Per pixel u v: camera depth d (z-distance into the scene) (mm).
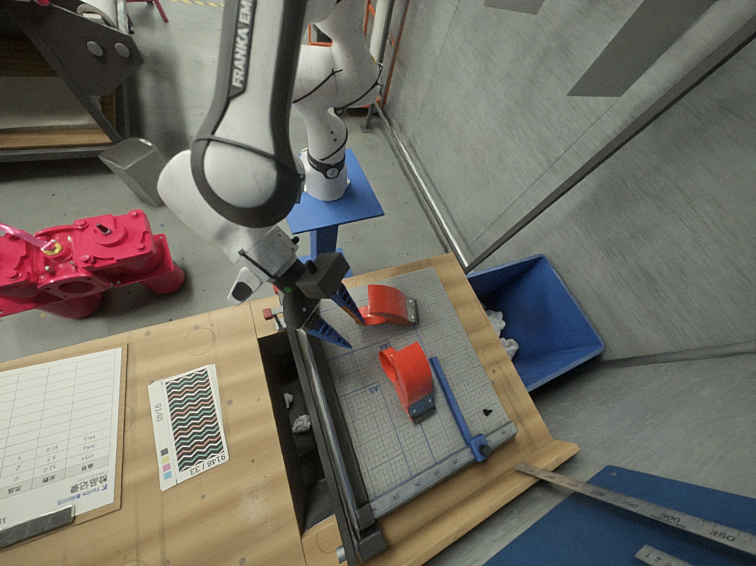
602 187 1078
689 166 849
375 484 515
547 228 1336
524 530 485
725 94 753
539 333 1444
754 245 772
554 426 848
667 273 962
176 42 2292
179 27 2386
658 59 853
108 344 557
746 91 721
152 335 582
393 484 522
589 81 761
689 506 389
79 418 494
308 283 330
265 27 206
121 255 1029
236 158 220
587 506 462
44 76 1564
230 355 600
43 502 441
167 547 454
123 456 489
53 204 1482
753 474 417
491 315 1607
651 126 905
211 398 556
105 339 559
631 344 1124
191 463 506
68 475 460
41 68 1583
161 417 524
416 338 663
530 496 568
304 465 1051
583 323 1219
